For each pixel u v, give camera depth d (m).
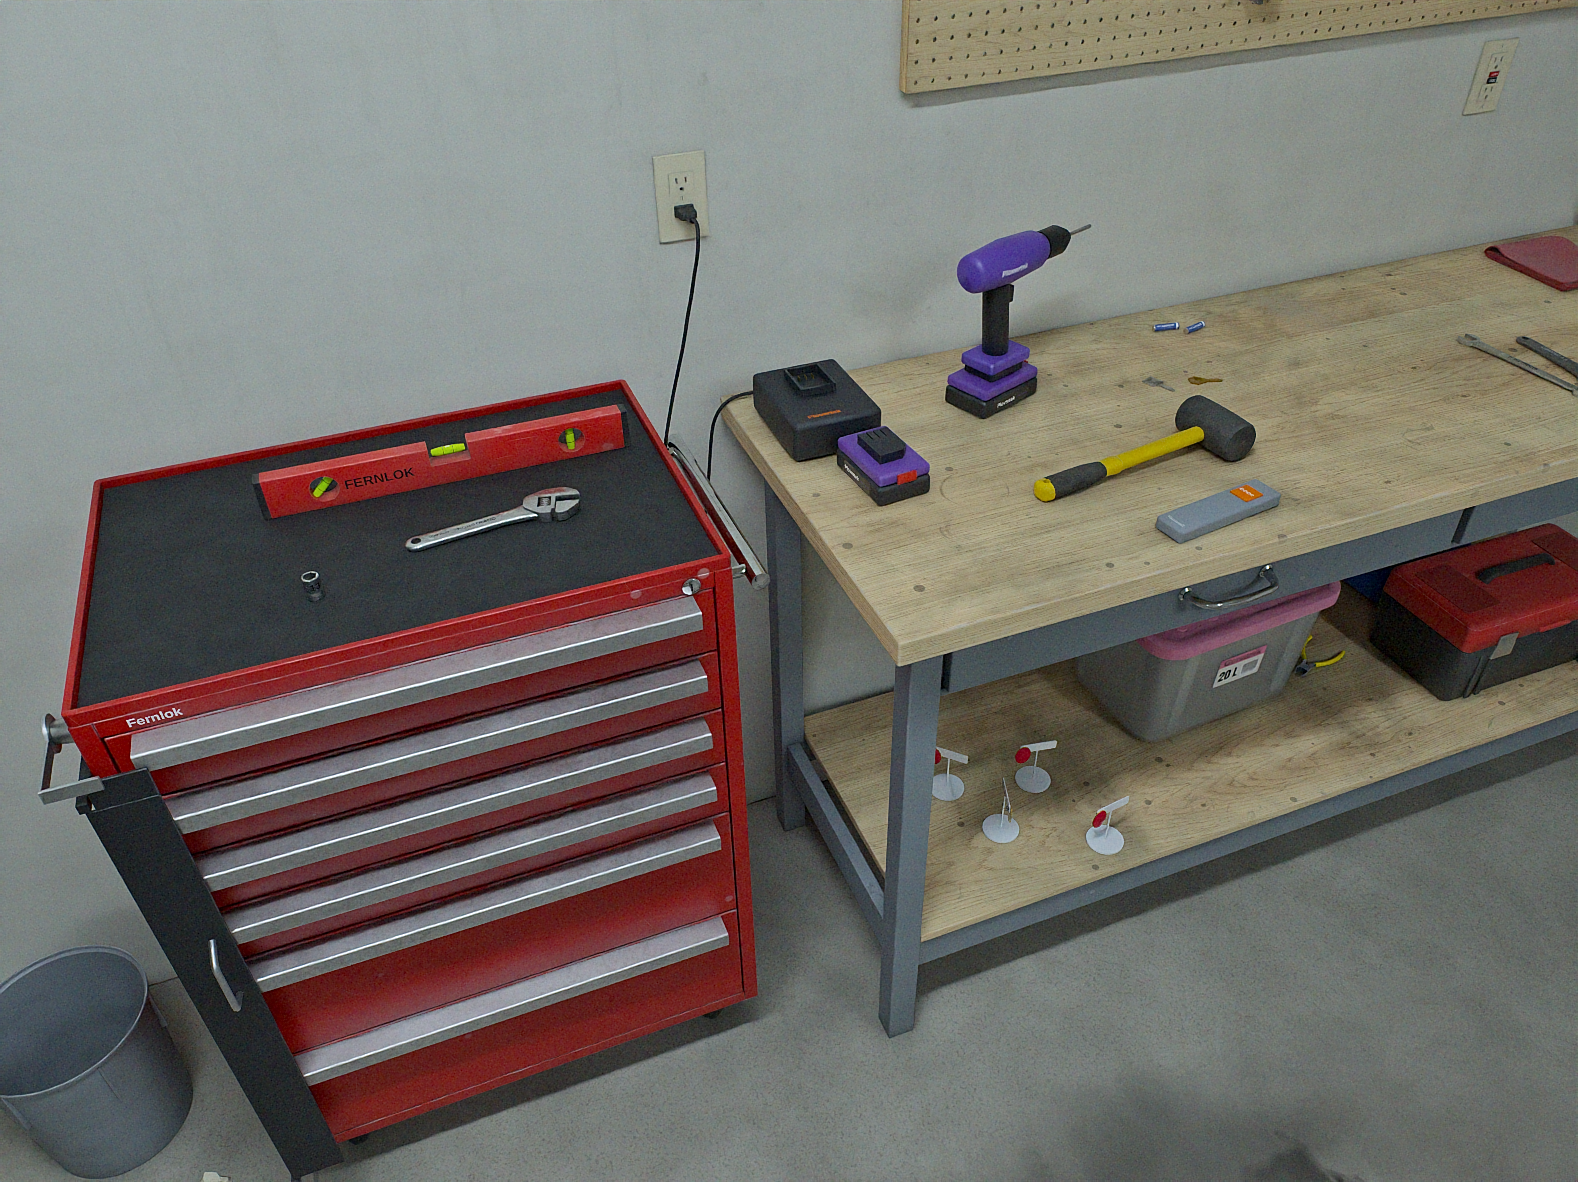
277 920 1.336
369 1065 1.540
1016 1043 1.906
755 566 1.427
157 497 1.453
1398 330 1.894
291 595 1.292
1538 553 2.212
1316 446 1.617
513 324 1.585
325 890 1.364
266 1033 1.426
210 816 1.220
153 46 1.262
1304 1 1.721
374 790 1.324
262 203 1.388
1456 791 2.315
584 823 1.437
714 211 1.599
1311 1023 1.925
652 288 1.629
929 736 1.510
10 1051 1.733
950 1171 1.745
